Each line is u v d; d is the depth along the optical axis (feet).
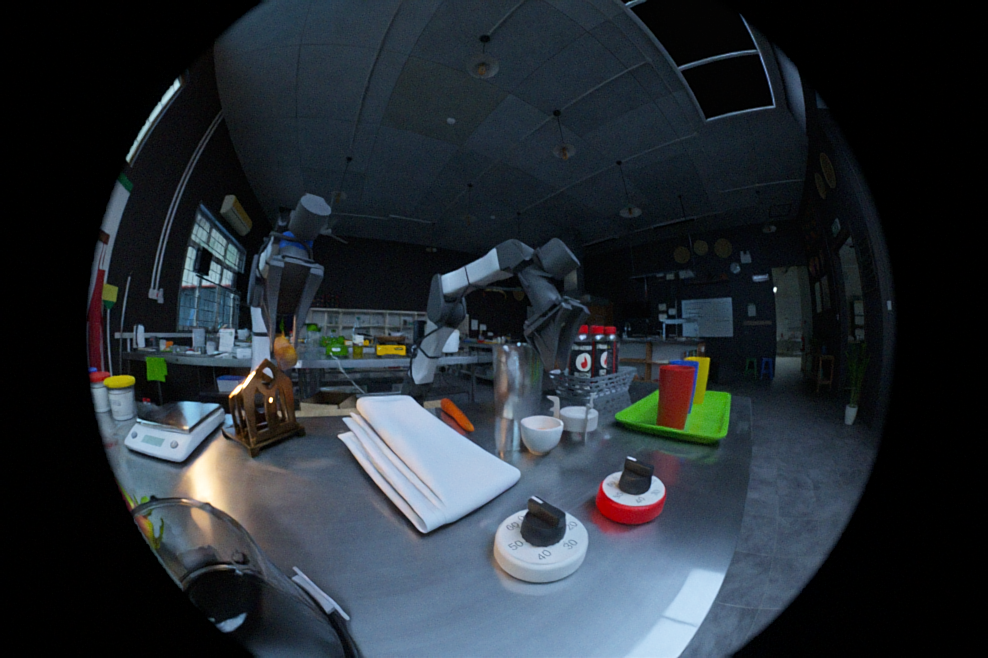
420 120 7.538
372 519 0.549
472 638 0.196
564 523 0.441
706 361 1.469
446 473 0.713
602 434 1.257
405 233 20.111
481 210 16.517
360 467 0.850
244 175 6.984
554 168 11.164
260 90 2.771
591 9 1.916
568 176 11.771
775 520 1.148
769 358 10.059
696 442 0.926
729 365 10.862
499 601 0.303
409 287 22.610
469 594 0.323
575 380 1.998
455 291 1.989
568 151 7.162
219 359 3.035
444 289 2.013
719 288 14.261
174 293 3.556
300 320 0.904
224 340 4.037
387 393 9.857
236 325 9.865
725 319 13.877
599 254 24.781
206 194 4.192
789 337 19.503
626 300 22.236
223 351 3.786
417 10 2.194
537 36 3.468
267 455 0.719
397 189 12.993
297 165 8.358
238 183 6.681
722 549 0.255
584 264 26.588
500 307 28.395
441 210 16.323
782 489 1.655
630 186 11.673
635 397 1.989
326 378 11.666
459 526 0.577
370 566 0.360
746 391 8.614
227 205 6.056
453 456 0.837
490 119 7.772
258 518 0.354
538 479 0.853
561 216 16.954
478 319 26.786
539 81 5.527
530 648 0.166
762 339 11.011
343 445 1.023
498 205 15.757
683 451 0.876
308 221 0.900
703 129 5.360
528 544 0.432
